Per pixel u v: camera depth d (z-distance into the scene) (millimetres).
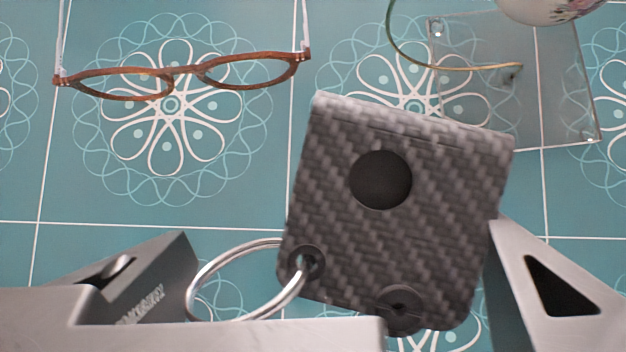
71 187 265
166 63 278
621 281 245
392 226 122
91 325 79
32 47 283
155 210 261
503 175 118
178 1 286
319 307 248
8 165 269
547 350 90
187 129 270
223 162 265
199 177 264
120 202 262
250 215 259
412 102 268
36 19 287
